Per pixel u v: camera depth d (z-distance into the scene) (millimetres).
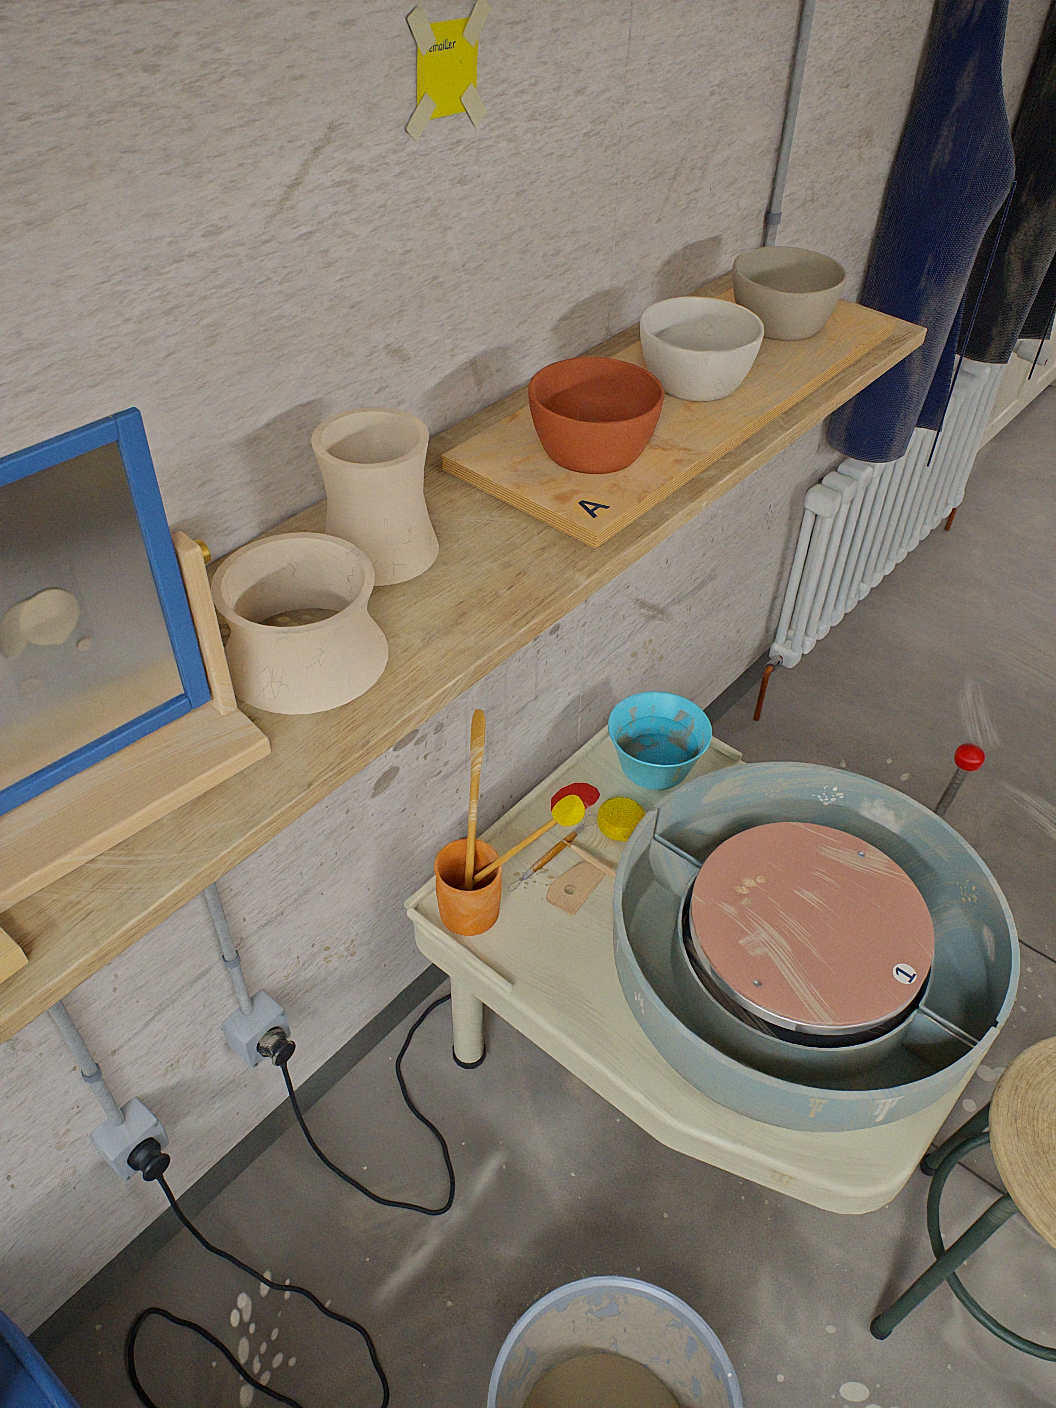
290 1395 1457
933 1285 1382
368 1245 1597
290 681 878
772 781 1569
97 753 794
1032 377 3078
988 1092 1780
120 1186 1424
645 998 1313
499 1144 1708
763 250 1344
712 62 1252
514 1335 1289
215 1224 1613
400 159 973
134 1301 1535
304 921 1464
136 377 873
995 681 2471
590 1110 1749
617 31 1106
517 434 1158
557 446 1081
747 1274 1577
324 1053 1693
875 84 1572
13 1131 1202
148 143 787
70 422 847
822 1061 1319
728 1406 1257
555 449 1088
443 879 1509
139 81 759
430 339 1115
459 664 933
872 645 2549
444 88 970
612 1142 1713
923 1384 1478
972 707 2410
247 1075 1542
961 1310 1545
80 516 688
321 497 1103
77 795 800
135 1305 1531
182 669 810
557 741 1802
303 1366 1482
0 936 715
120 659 770
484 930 1503
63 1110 1254
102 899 759
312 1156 1688
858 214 1730
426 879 1677
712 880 1422
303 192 911
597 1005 1435
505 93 1031
